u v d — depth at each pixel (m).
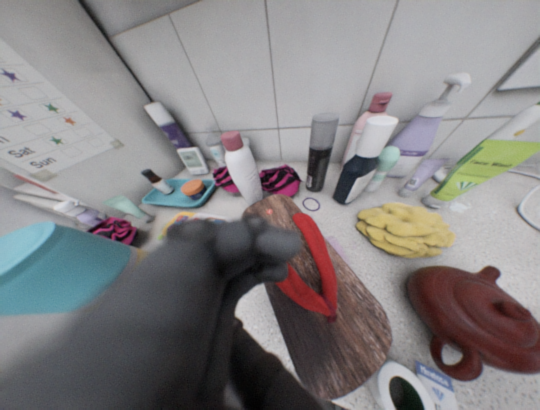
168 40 0.258
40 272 0.068
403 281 0.171
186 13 0.225
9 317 0.405
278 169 0.286
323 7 0.188
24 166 0.213
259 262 0.080
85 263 0.083
